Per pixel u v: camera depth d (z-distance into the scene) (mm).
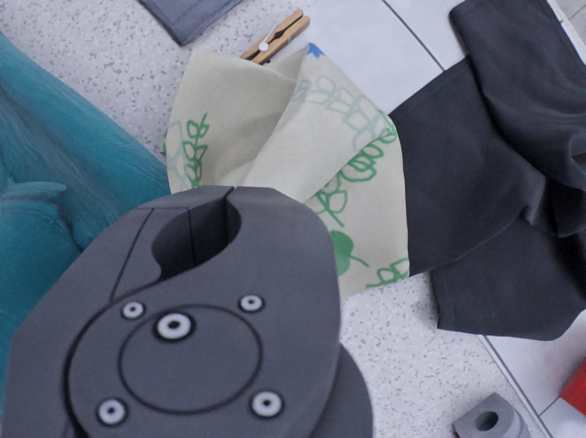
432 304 260
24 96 188
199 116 210
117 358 54
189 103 199
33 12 225
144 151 216
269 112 234
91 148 193
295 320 65
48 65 231
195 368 54
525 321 243
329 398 65
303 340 61
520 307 248
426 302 260
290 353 58
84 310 63
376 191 233
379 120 208
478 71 235
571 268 253
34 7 225
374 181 233
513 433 227
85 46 231
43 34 228
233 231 121
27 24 226
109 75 234
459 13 230
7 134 222
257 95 227
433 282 252
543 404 273
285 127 188
